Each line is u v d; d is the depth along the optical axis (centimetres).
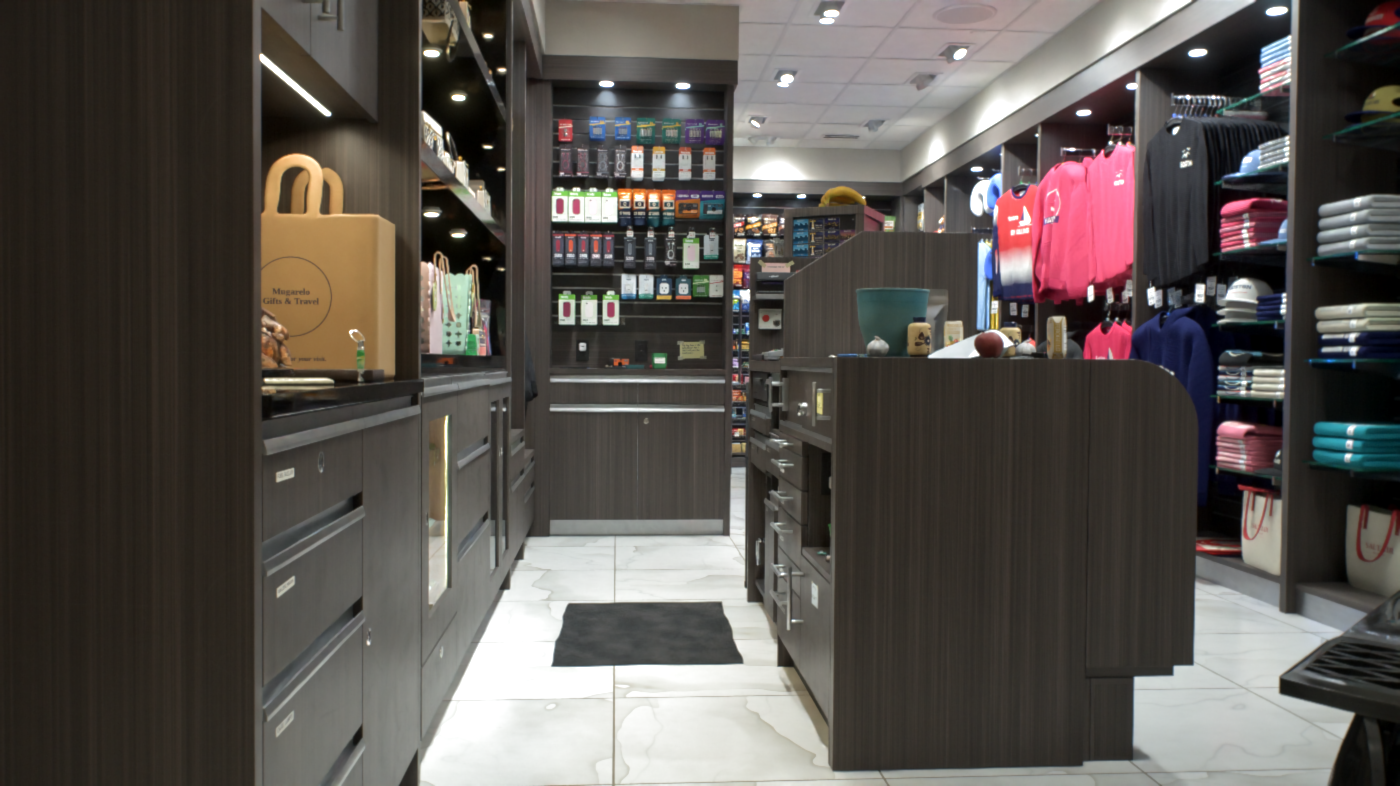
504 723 279.8
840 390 246.4
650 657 341.5
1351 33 394.1
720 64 570.3
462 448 302.9
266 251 213.3
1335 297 407.8
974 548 249.7
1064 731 252.5
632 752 259.9
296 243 213.6
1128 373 251.5
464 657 341.3
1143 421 252.0
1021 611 251.0
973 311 336.6
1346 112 406.3
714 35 569.5
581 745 264.3
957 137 795.2
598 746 263.7
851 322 333.8
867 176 952.9
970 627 250.1
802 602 289.4
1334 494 409.7
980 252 790.3
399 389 208.3
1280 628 387.0
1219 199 472.0
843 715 248.4
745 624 386.8
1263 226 438.9
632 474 575.0
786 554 318.4
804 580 286.6
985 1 561.2
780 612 327.7
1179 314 487.4
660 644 357.1
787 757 257.4
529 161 566.8
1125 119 626.7
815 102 782.8
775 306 419.5
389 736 206.7
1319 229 406.7
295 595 145.3
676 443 576.4
